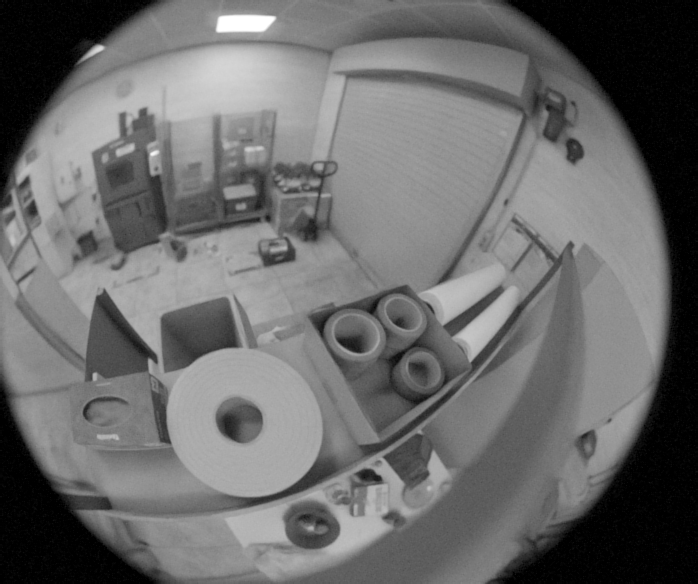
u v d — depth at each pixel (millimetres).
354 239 2830
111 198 1586
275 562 329
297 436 268
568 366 52
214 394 282
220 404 275
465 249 1594
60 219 1269
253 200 2835
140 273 2098
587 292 272
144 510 116
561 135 495
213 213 2719
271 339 971
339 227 3070
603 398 174
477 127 1000
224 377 305
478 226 1421
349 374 364
